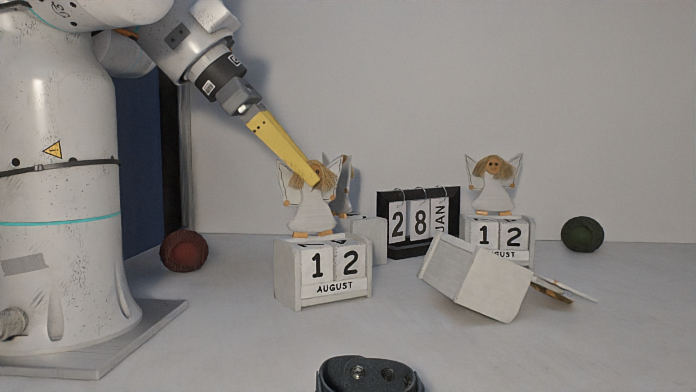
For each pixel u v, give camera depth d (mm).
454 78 1067
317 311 643
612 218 1065
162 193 4483
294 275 636
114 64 677
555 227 1078
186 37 617
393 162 1098
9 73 477
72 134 500
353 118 1097
